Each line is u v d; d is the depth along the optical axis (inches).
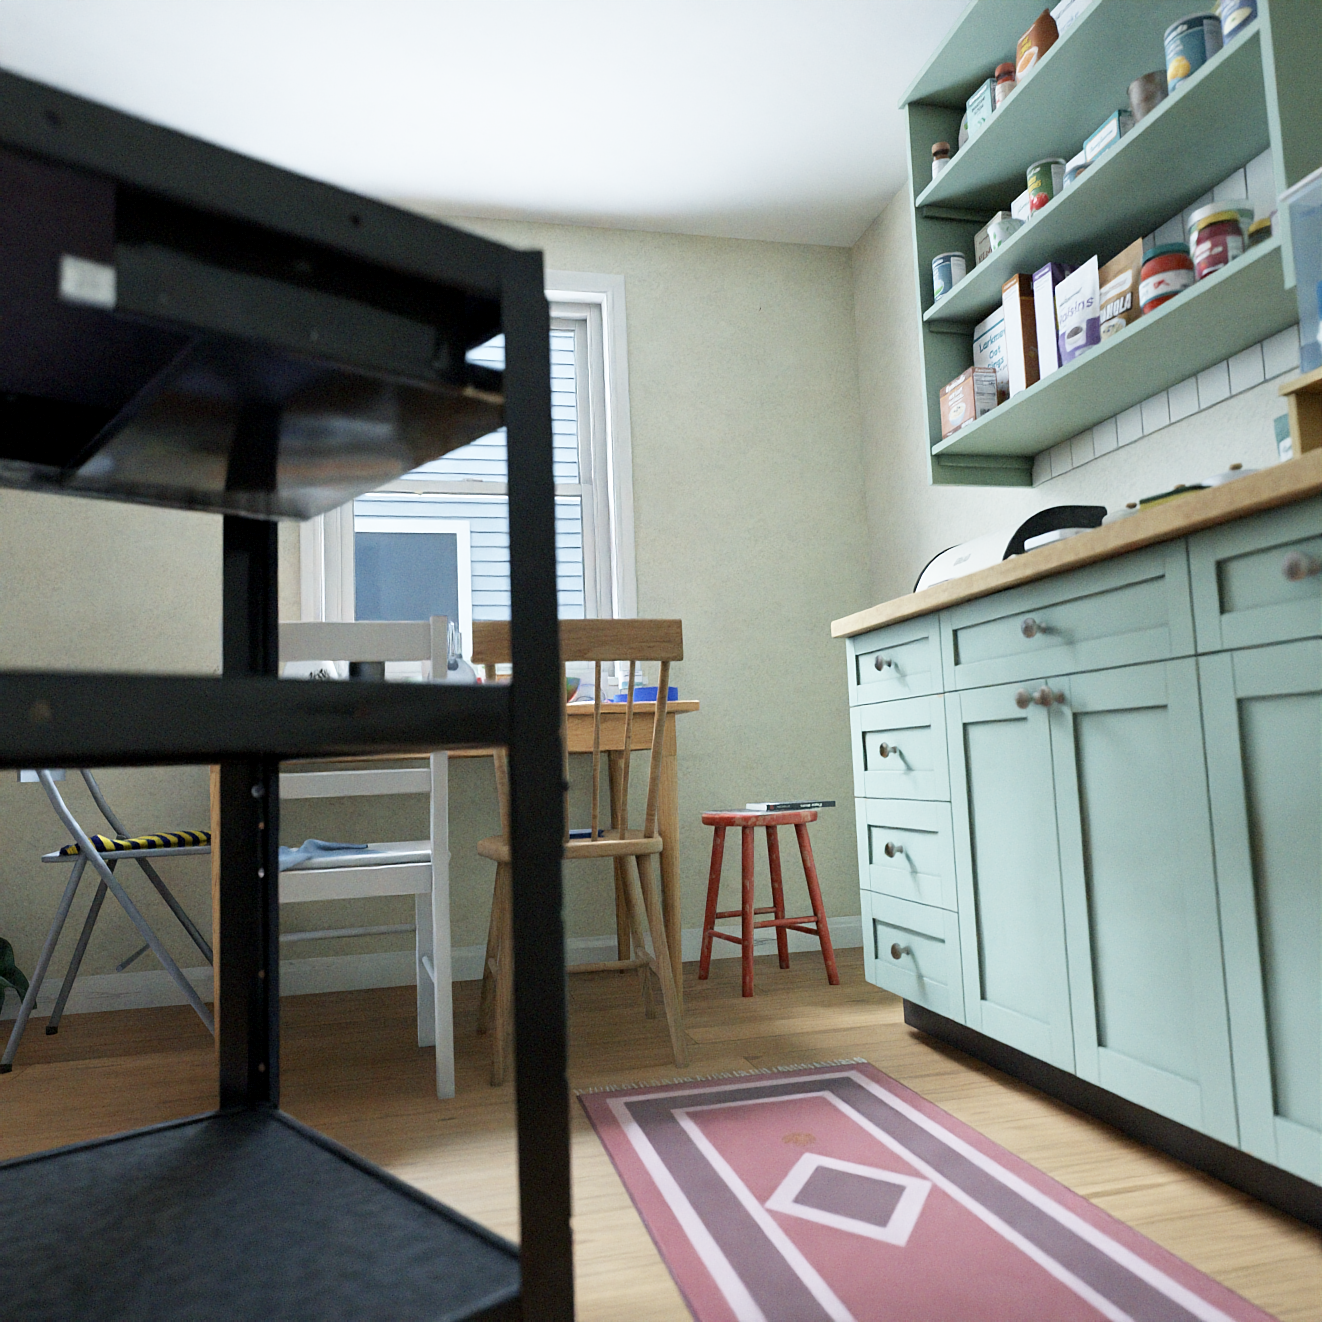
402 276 35.05
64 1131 73.25
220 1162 44.89
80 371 44.27
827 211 132.29
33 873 111.90
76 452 48.33
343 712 30.10
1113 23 76.59
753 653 132.98
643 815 127.67
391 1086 80.74
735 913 117.18
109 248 34.18
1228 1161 56.67
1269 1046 49.57
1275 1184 53.61
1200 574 53.17
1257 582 49.98
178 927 114.61
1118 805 60.02
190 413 38.26
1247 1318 43.27
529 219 131.35
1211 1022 52.96
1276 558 48.87
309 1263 35.28
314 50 99.24
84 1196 41.74
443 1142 68.10
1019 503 104.28
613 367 132.04
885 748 85.90
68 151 26.73
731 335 136.60
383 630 78.16
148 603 117.16
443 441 42.60
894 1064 81.25
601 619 82.71
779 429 136.85
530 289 35.94
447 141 114.41
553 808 34.45
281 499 50.58
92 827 113.64
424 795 121.97
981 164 94.35
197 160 28.89
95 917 104.06
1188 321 69.91
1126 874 59.45
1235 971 51.36
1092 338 77.84
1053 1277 47.25
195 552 118.83
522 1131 32.64
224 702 27.93
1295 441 54.30
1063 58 80.27
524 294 35.66
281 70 101.86
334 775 77.77
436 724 32.04
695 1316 45.17
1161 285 69.01
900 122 114.23
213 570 119.09
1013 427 91.45
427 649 78.99
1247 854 50.50
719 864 115.94
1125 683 58.86
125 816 114.49
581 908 124.85
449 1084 77.40
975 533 112.37
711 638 131.89
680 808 128.82
